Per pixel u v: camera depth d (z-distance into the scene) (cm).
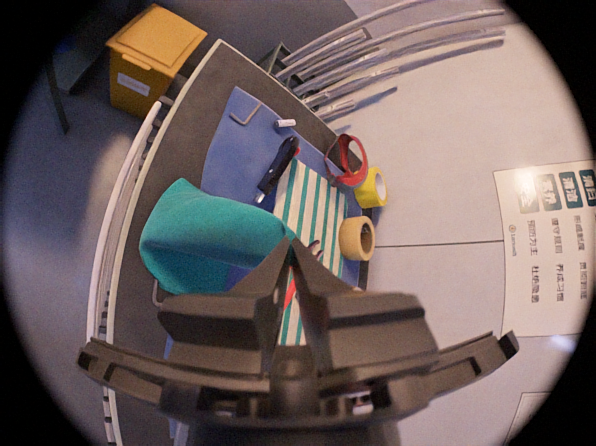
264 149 34.2
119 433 12.0
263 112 34.4
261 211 14.4
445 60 55.6
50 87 27.5
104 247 20.0
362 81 69.9
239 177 30.3
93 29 39.7
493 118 41.6
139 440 13.3
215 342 5.2
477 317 35.9
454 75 52.4
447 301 42.5
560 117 24.8
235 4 57.2
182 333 5.0
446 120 53.2
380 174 56.6
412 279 50.7
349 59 82.3
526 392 19.6
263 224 13.8
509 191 36.7
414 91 63.8
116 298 16.9
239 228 14.5
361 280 55.7
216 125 27.8
